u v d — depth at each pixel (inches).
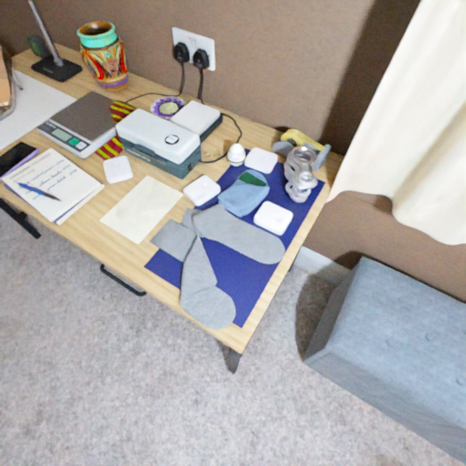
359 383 37.86
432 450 41.95
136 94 38.67
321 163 30.76
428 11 16.99
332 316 40.26
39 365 47.19
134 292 27.03
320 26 25.29
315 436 42.63
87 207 28.38
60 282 54.99
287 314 52.36
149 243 26.29
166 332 50.32
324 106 30.54
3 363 47.26
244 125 35.53
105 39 33.41
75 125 33.15
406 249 39.45
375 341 33.39
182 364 47.60
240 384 46.15
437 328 34.31
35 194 27.91
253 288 23.99
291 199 29.19
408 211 28.83
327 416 44.00
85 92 38.74
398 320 34.58
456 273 37.85
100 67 34.90
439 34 19.00
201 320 22.47
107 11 36.67
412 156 27.29
